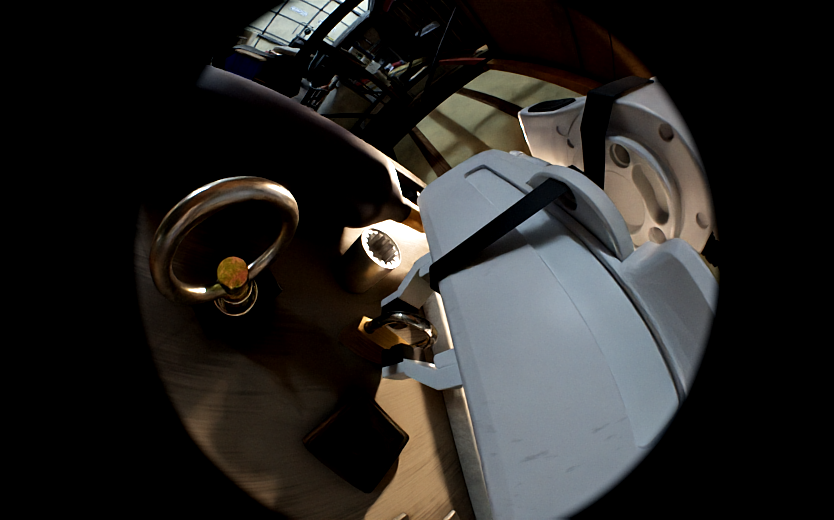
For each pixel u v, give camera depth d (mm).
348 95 1163
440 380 53
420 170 1541
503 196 75
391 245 130
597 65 204
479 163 101
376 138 2277
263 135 53
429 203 111
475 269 61
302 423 51
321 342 88
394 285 169
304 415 55
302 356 74
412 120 1142
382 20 1673
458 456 94
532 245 54
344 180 99
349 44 925
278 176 72
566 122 53
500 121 1065
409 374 63
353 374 91
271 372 56
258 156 57
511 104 1014
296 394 59
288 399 54
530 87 910
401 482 56
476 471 78
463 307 56
